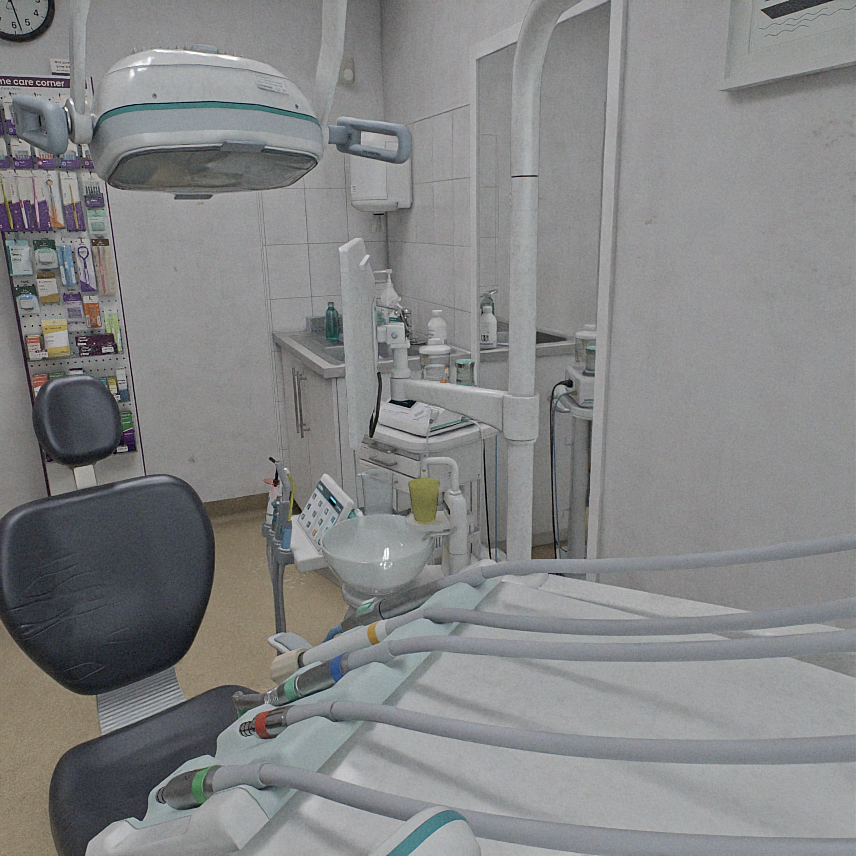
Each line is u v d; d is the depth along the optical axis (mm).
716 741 351
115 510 1650
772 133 1488
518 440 1171
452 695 514
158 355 3375
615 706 501
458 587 618
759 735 476
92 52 2984
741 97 1548
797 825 409
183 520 1721
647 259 1887
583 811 414
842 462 1435
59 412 1590
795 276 1480
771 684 527
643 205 1875
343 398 2755
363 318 1145
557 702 506
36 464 3293
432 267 3162
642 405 1980
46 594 1549
